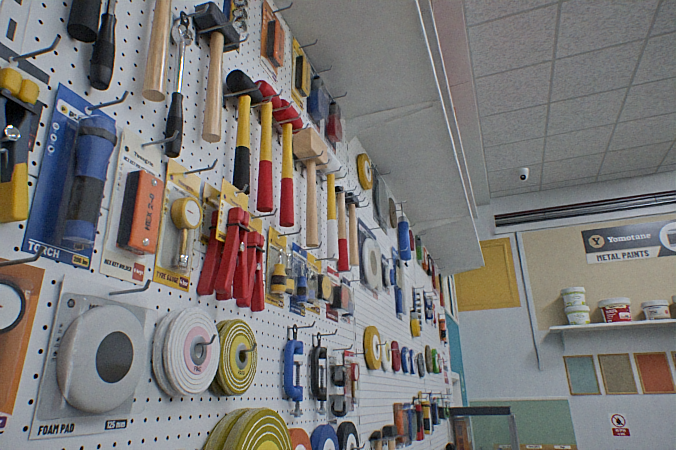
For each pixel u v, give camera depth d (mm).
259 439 801
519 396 5379
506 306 5714
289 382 1034
